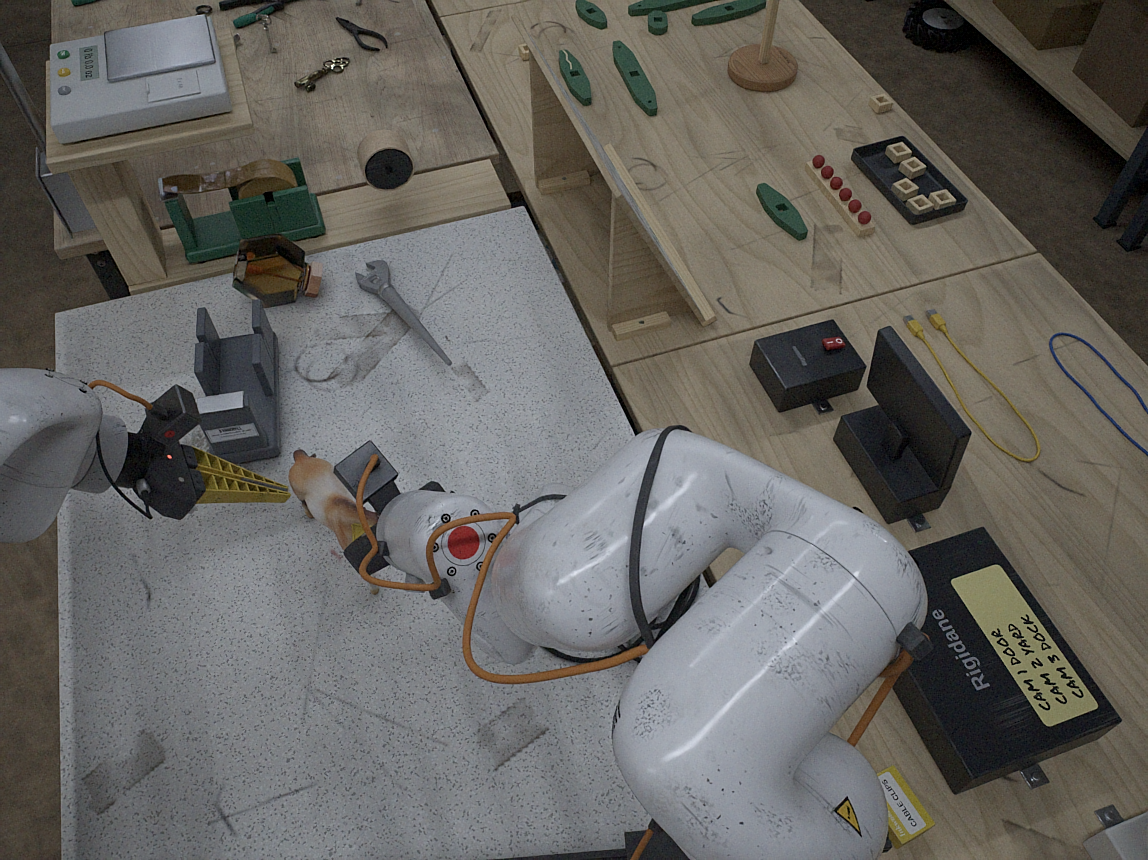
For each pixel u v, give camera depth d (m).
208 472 0.962
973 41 3.271
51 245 2.690
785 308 1.457
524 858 0.921
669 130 1.738
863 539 0.430
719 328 1.433
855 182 1.641
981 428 1.307
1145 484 1.253
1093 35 2.731
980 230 1.562
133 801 0.978
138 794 0.982
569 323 1.387
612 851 0.924
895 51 3.257
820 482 1.260
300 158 1.633
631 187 1.610
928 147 1.700
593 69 1.862
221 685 1.053
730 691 0.401
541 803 0.972
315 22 1.904
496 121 1.760
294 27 1.893
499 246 1.491
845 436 1.262
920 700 1.025
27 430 0.671
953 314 1.446
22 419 0.670
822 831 0.412
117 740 1.017
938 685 1.025
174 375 1.333
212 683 1.055
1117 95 2.692
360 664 1.067
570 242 1.554
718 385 1.364
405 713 1.032
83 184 1.291
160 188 1.397
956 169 1.661
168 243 1.503
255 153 1.643
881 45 3.281
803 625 0.413
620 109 1.780
